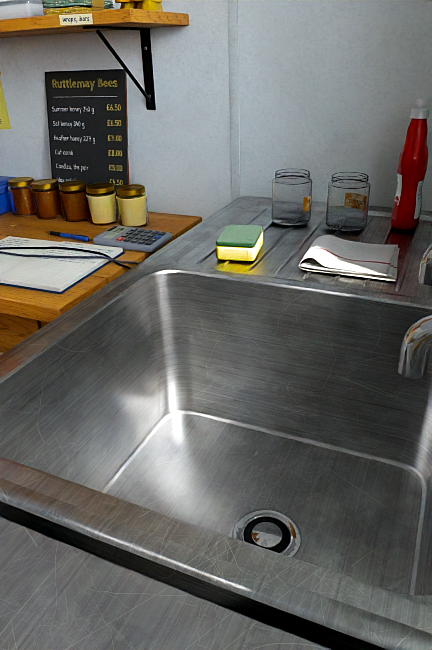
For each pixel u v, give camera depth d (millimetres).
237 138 1152
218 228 1000
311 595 318
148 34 1124
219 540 358
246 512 709
